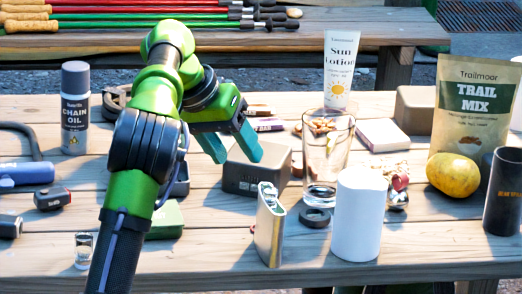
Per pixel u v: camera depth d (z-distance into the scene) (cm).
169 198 199.9
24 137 216.3
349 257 185.4
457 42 486.5
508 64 208.2
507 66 208.3
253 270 182.0
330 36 227.3
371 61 378.2
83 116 208.4
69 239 186.2
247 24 328.2
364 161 211.6
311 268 183.6
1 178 197.7
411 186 209.0
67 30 323.3
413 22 345.7
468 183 202.1
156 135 130.7
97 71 440.9
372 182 185.6
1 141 214.3
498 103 210.3
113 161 130.8
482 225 198.3
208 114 166.4
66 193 193.1
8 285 176.2
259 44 328.1
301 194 204.0
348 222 183.0
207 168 210.2
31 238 185.6
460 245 192.1
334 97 230.7
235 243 188.4
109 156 130.8
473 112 211.0
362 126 225.3
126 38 321.1
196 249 186.1
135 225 130.9
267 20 330.0
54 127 220.7
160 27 159.9
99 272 130.8
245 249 187.0
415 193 206.8
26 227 188.5
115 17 327.4
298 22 331.0
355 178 185.8
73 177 204.2
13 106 227.6
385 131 223.9
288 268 183.0
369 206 181.4
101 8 332.0
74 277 177.4
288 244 189.1
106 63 363.4
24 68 359.2
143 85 140.2
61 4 335.4
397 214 199.9
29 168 198.9
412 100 226.9
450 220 199.6
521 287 327.5
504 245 192.8
